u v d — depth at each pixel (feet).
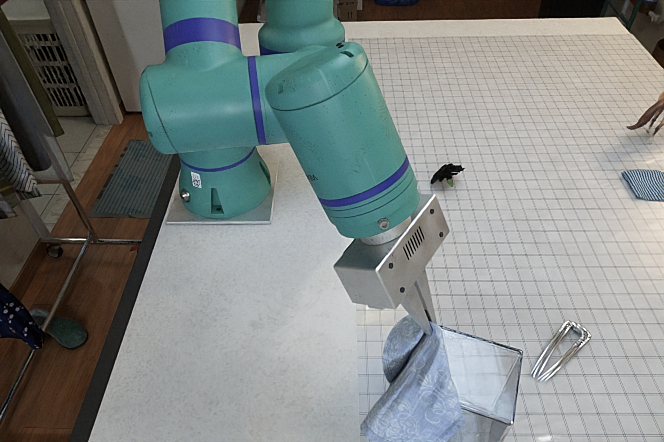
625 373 2.607
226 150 3.128
